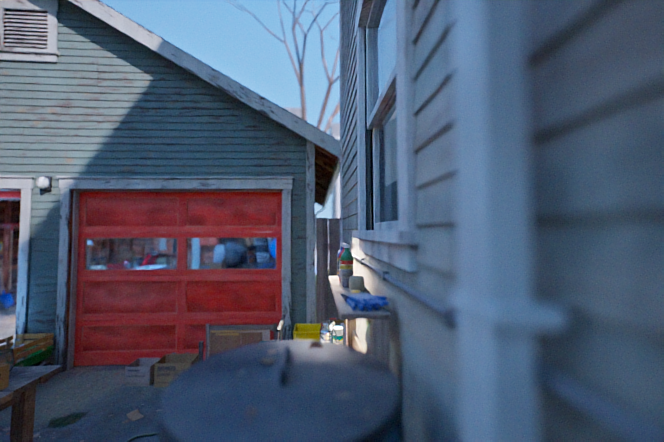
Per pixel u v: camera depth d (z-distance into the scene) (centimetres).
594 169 34.9
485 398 36.7
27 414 180.1
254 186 374.5
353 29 249.4
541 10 43.2
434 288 81.6
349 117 283.8
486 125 37.4
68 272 364.3
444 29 73.7
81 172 369.3
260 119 381.0
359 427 55.6
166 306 379.2
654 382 29.4
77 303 373.6
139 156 372.3
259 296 384.8
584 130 36.7
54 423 263.8
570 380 38.1
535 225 44.8
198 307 380.9
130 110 374.5
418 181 92.9
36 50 366.7
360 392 66.7
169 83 377.8
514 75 37.5
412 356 99.4
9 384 168.3
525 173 37.1
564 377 38.9
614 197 32.3
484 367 36.8
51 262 363.6
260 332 351.1
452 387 71.4
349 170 282.1
